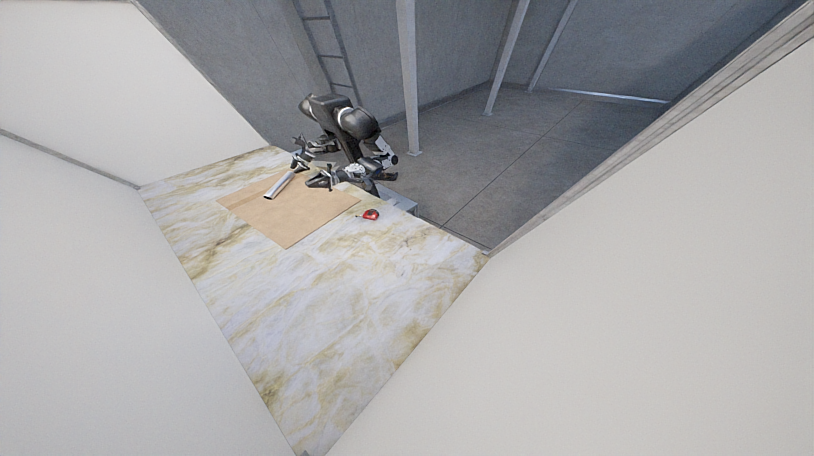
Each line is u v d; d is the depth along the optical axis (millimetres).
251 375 439
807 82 86
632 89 3568
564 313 102
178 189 934
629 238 106
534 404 75
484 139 2817
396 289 571
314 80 2061
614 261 101
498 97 4208
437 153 2559
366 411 354
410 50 1509
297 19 1674
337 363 451
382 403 296
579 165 2293
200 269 630
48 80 645
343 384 425
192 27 1330
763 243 54
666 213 96
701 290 57
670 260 74
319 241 699
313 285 584
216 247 690
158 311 438
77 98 700
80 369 278
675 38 2913
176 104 869
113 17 652
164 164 967
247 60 1616
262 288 581
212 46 1442
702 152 111
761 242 54
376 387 421
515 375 96
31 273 345
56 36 611
